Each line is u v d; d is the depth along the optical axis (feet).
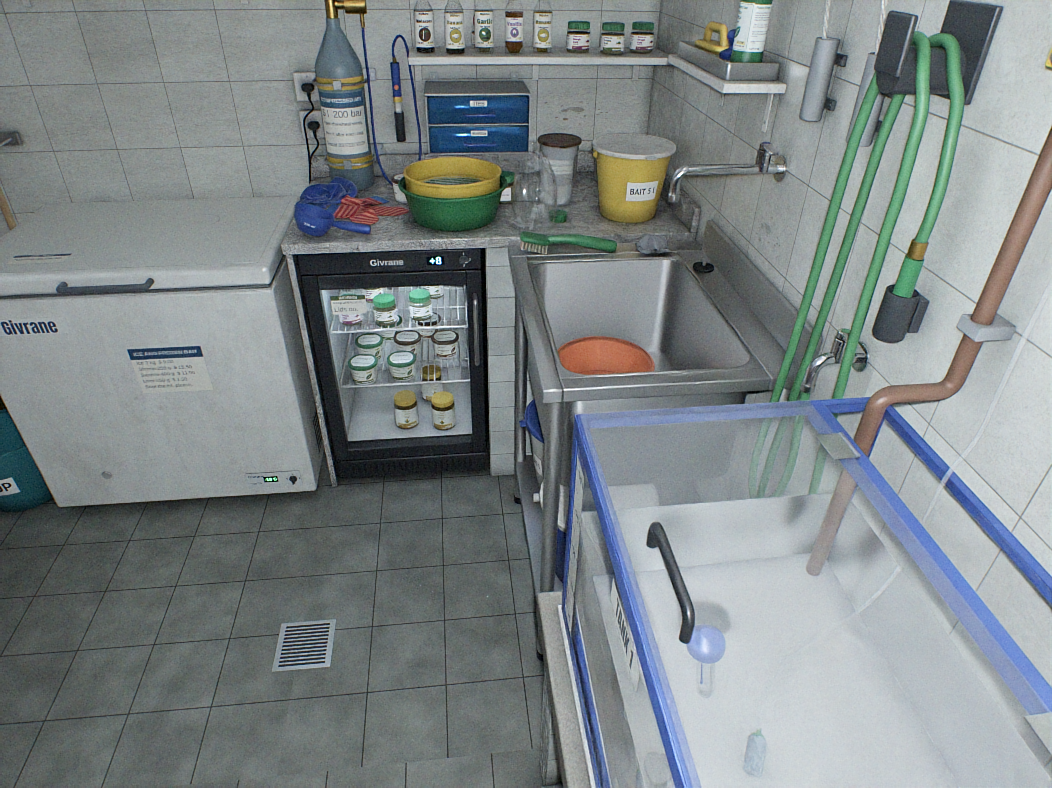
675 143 6.778
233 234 6.444
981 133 2.891
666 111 6.989
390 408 8.141
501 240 6.132
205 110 7.006
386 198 6.938
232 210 6.982
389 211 6.593
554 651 3.674
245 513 7.274
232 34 6.645
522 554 6.883
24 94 6.696
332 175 7.106
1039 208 2.490
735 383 4.382
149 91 6.835
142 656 5.819
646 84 7.413
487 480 7.790
